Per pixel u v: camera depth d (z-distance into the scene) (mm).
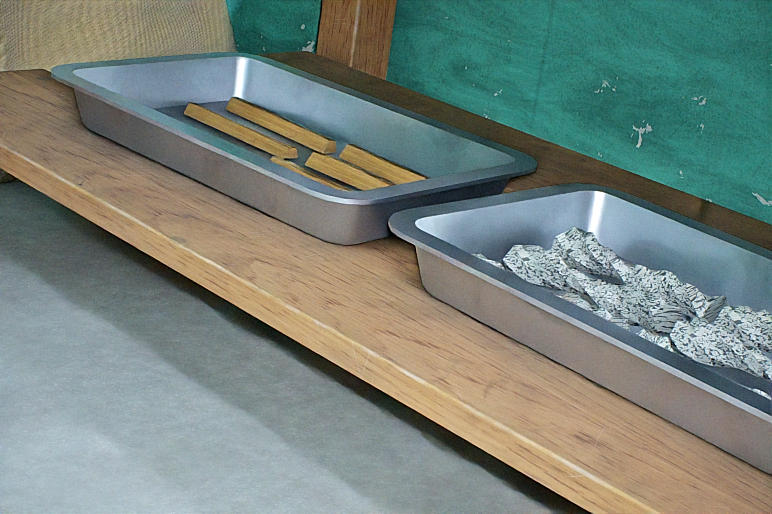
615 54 1198
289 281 781
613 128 1211
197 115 1053
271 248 826
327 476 838
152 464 824
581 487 620
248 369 962
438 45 1344
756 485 627
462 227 815
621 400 693
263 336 1017
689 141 1158
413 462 869
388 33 1343
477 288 749
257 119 1065
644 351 652
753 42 1102
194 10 1375
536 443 637
